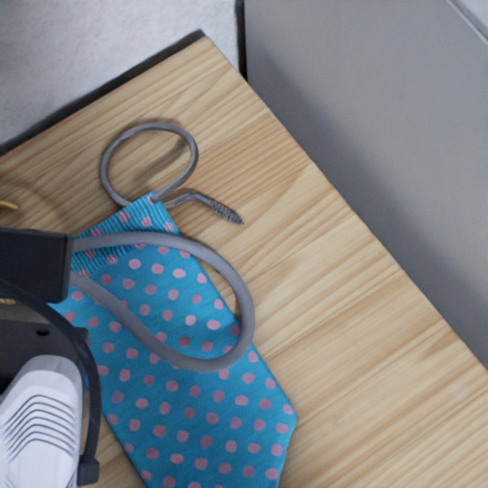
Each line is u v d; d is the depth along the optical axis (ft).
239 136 2.629
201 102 2.664
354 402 2.389
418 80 2.177
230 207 2.561
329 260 2.510
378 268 2.501
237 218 2.532
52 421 1.807
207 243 2.529
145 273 2.493
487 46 1.908
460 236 2.398
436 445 2.352
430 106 2.194
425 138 2.286
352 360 2.423
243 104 2.660
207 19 2.779
